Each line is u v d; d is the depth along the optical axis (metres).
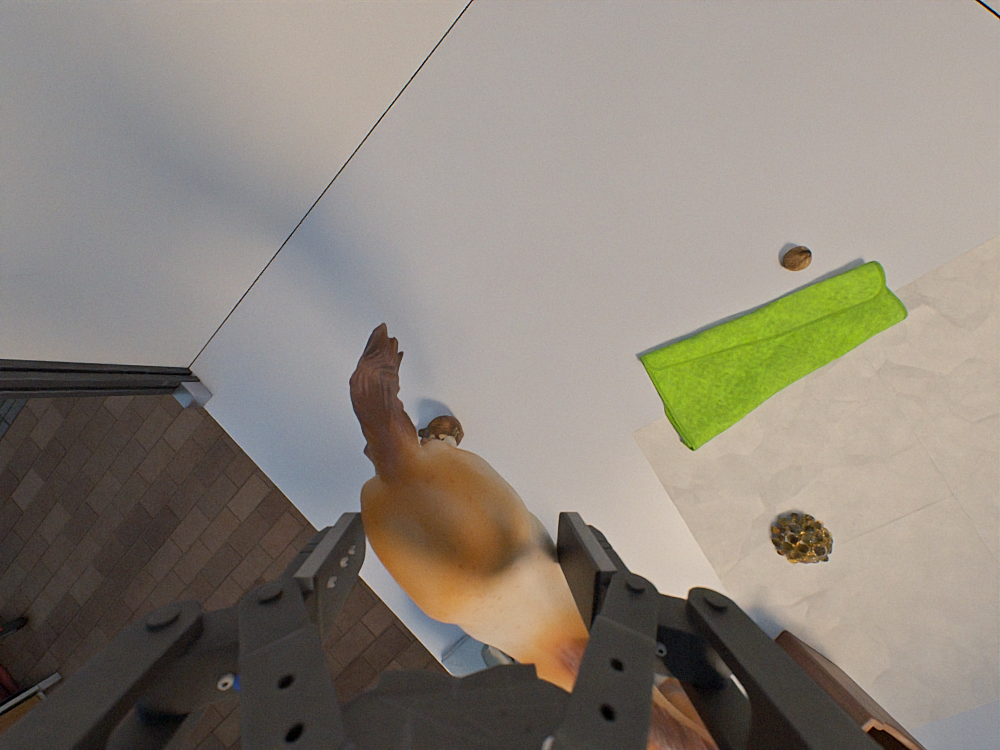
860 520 0.359
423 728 0.051
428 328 0.418
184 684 0.065
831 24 0.338
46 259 0.281
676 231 0.370
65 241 0.282
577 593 0.104
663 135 0.366
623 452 0.392
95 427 1.375
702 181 0.363
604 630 0.064
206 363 0.468
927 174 0.333
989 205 0.327
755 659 0.064
